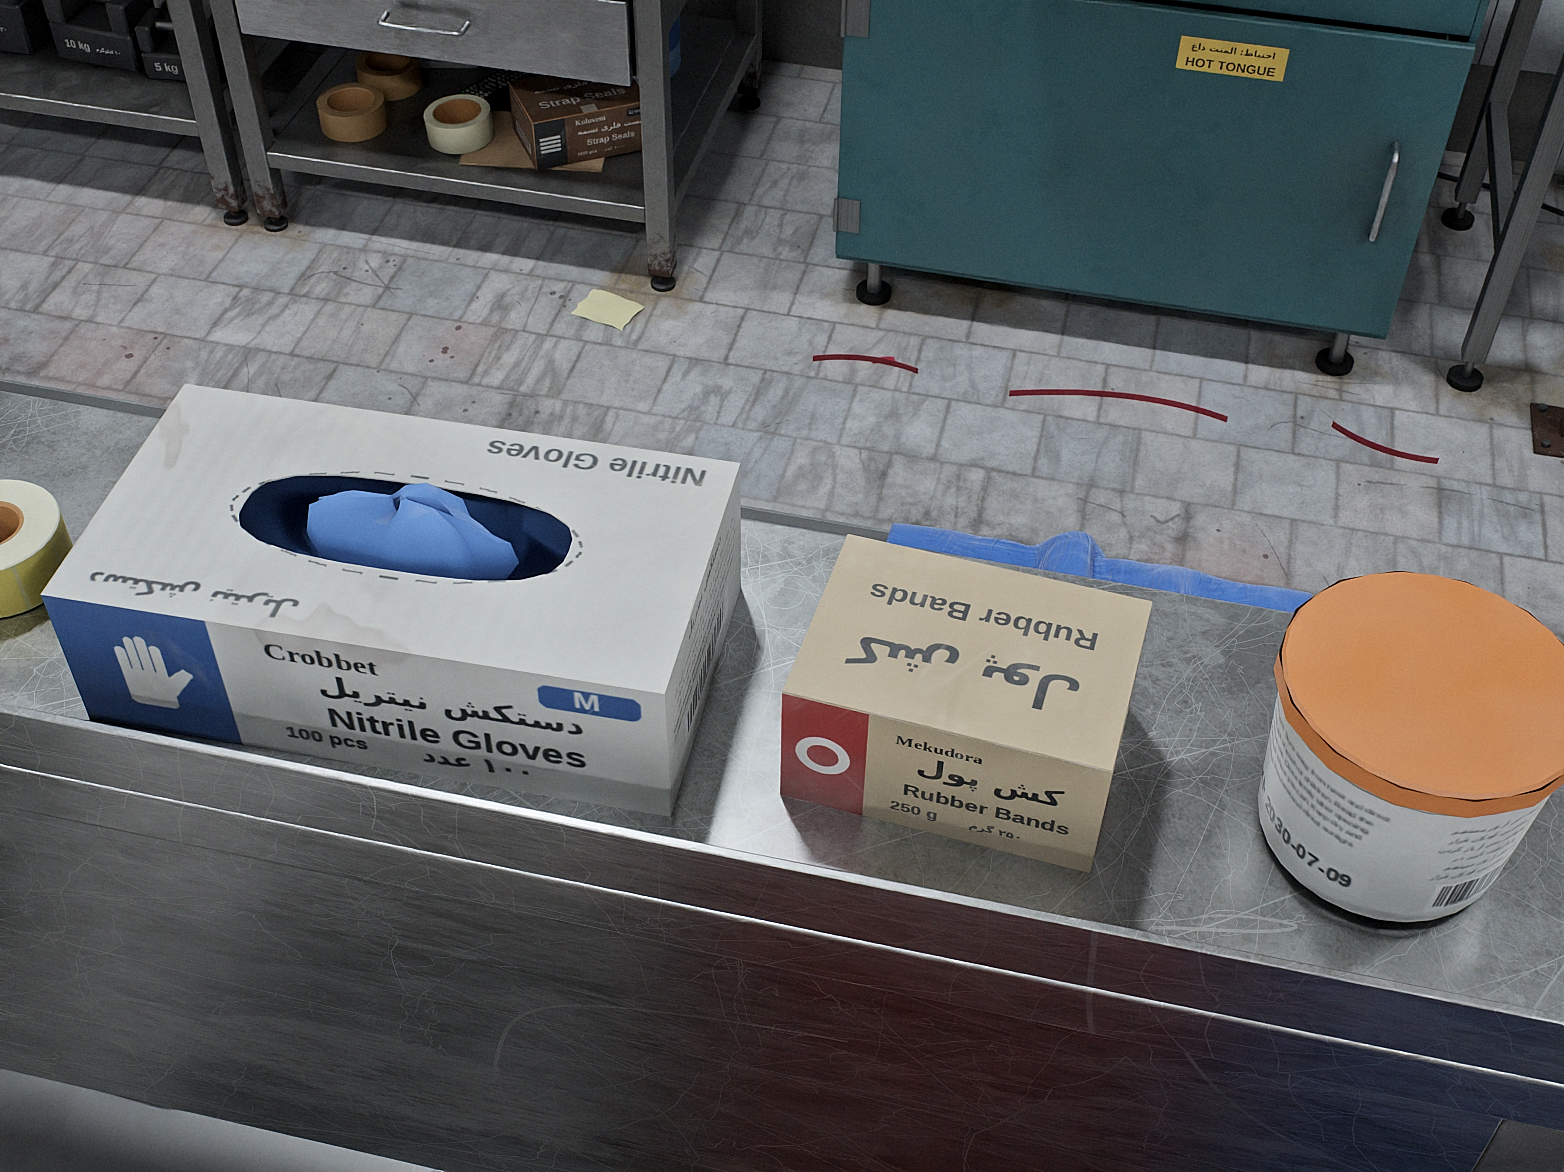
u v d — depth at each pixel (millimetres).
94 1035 890
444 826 661
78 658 692
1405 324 3035
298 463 721
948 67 2679
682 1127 818
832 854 678
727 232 3190
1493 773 600
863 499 2711
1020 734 643
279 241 3149
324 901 752
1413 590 659
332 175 3055
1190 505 2713
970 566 701
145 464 720
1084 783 641
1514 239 2719
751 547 793
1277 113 2611
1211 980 620
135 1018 867
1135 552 2641
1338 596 657
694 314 3022
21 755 693
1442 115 2557
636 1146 841
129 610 665
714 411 2848
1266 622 766
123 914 798
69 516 799
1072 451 2795
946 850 680
